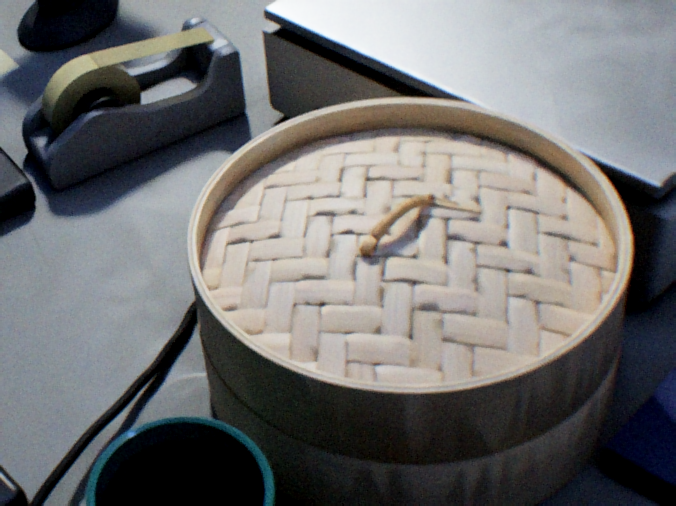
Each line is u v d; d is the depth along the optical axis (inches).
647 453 21.52
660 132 23.51
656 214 22.82
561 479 21.85
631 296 24.52
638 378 23.54
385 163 24.06
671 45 25.41
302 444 21.57
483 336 20.46
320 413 20.67
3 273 29.78
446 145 24.43
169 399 25.66
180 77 32.99
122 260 29.22
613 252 21.66
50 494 24.46
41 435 25.66
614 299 20.01
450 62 26.58
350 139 25.41
